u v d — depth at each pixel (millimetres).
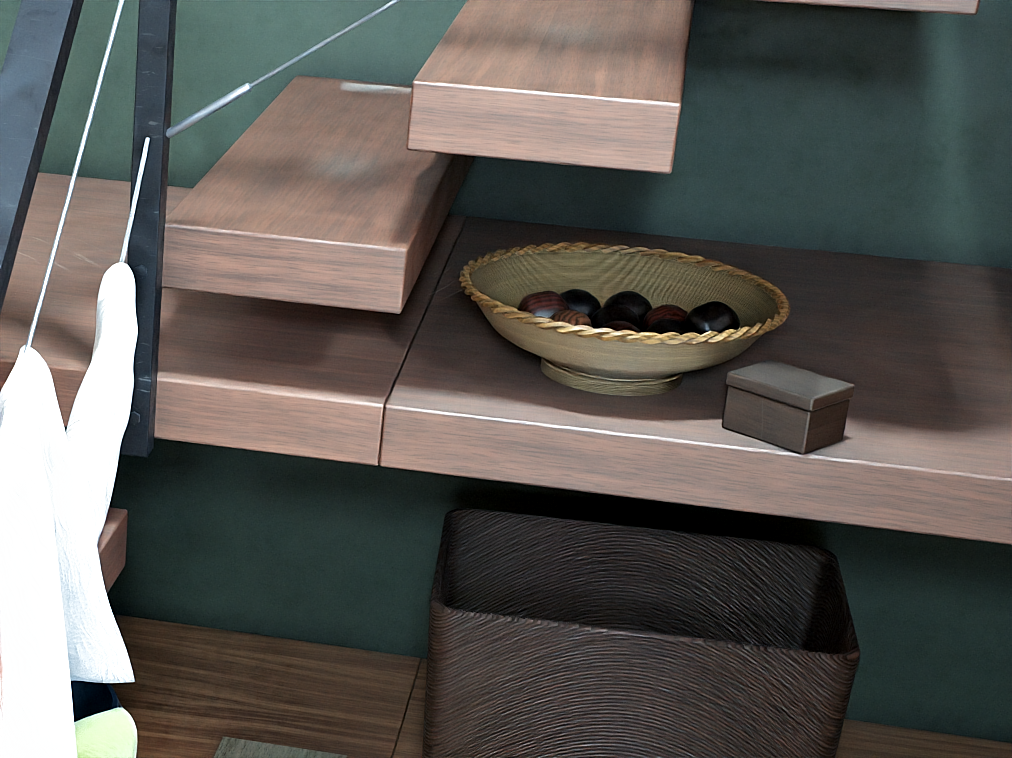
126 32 3545
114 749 2976
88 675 2438
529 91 2523
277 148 3050
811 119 3357
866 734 3634
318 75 3500
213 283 2688
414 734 3560
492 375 2817
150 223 2646
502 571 3208
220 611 3875
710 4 3331
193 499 3810
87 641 2414
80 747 2948
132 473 3818
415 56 3455
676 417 2702
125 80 3573
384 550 3763
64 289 3072
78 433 2483
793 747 2862
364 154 3040
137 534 3858
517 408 2708
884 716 3668
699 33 3349
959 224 3364
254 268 2670
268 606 3850
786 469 2615
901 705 3655
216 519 3813
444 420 2688
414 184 2901
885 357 2949
